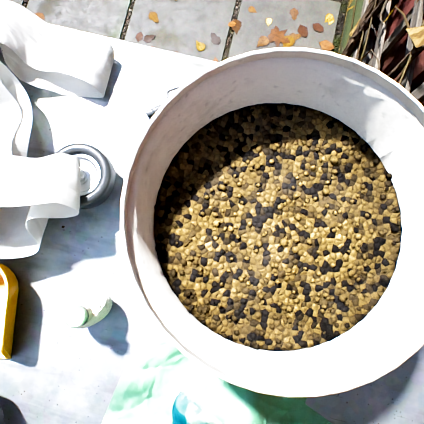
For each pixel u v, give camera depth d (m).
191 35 1.317
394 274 0.288
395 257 0.293
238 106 0.299
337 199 0.301
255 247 0.289
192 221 0.290
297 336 0.285
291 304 0.288
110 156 0.402
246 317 0.287
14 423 0.368
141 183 0.249
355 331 0.276
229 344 0.271
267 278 0.286
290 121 0.308
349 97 0.272
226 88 0.266
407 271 0.274
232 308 0.285
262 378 0.229
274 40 1.317
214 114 0.294
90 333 0.380
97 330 0.380
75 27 1.312
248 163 0.301
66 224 0.393
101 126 0.406
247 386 0.218
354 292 0.293
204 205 0.294
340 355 0.253
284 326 0.285
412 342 0.229
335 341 0.278
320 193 0.302
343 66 0.252
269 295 0.287
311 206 0.300
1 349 0.338
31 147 0.402
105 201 0.396
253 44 1.317
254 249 0.289
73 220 0.393
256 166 0.298
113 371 0.376
